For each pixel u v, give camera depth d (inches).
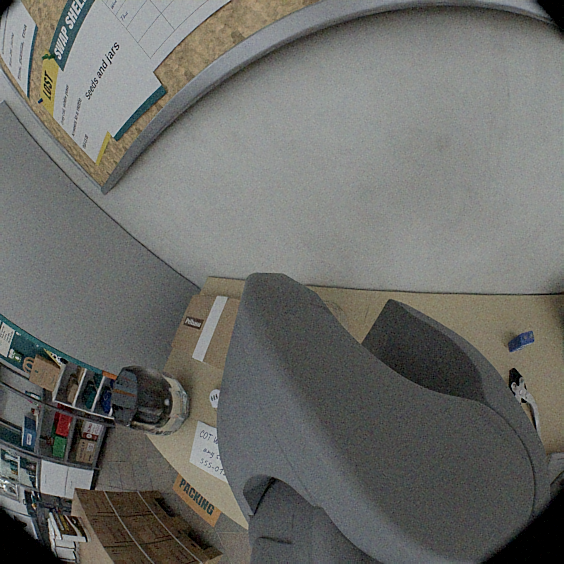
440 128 4.65
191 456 12.11
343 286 15.91
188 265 25.38
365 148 6.56
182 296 30.67
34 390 40.95
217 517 26.60
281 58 4.71
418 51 3.05
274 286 2.91
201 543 20.14
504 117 2.98
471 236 7.30
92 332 19.20
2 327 34.42
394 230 9.28
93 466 43.09
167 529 20.02
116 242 22.33
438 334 2.61
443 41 2.39
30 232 13.04
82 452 42.98
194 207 13.73
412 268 11.02
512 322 7.51
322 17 2.80
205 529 23.95
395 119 5.19
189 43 4.13
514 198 4.70
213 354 16.54
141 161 11.08
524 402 4.34
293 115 6.44
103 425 56.03
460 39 2.03
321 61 4.47
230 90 6.14
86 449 45.32
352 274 14.00
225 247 17.30
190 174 10.93
